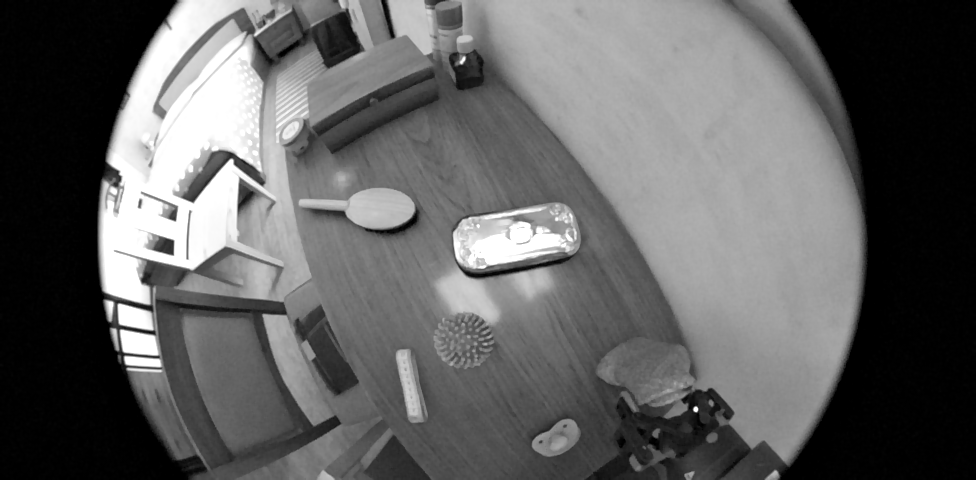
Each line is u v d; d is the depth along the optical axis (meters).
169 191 0.627
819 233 0.066
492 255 0.326
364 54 0.382
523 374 0.315
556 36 0.269
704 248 0.235
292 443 0.322
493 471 0.268
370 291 0.346
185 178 0.676
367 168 0.401
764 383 0.142
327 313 0.335
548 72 0.337
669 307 0.346
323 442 0.838
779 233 0.119
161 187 0.667
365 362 0.317
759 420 0.134
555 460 0.271
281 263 1.084
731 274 0.200
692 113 0.172
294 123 0.382
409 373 0.298
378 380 0.310
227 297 0.399
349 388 0.545
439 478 0.262
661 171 0.255
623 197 0.351
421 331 0.332
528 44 0.329
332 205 0.349
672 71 0.163
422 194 0.387
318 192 0.391
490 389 0.310
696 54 0.126
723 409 0.134
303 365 0.963
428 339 0.329
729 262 0.199
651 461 0.118
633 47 0.185
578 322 0.334
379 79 0.354
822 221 0.061
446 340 0.269
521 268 0.339
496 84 0.453
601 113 0.297
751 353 0.175
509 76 0.437
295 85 1.515
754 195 0.140
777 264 0.127
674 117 0.196
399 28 0.834
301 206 0.355
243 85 1.044
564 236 0.332
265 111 1.461
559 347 0.325
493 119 0.427
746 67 0.085
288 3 1.288
